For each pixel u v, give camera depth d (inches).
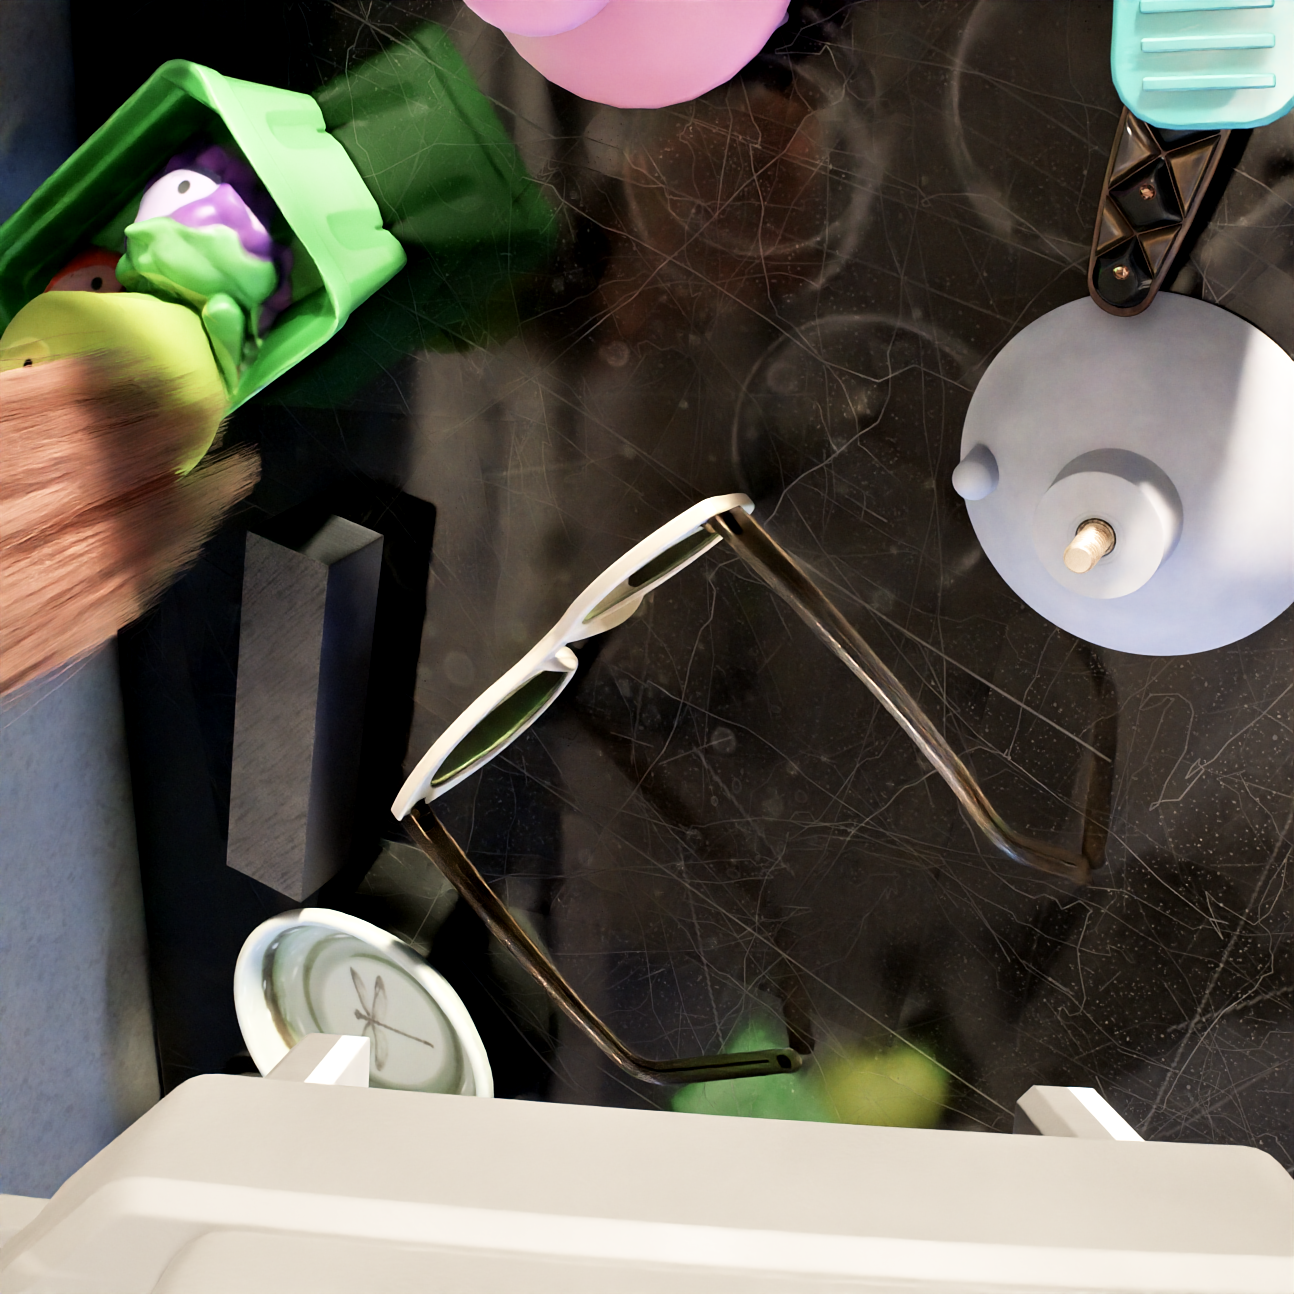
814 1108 19.29
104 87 18.85
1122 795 16.08
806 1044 19.01
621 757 18.78
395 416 18.57
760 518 16.88
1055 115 14.12
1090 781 16.19
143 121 16.64
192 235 15.96
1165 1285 4.80
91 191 17.49
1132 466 13.61
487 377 17.81
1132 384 13.93
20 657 14.36
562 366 17.33
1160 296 14.17
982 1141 5.64
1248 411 13.73
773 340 16.12
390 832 20.91
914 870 17.50
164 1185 4.92
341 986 21.87
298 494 19.64
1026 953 17.22
